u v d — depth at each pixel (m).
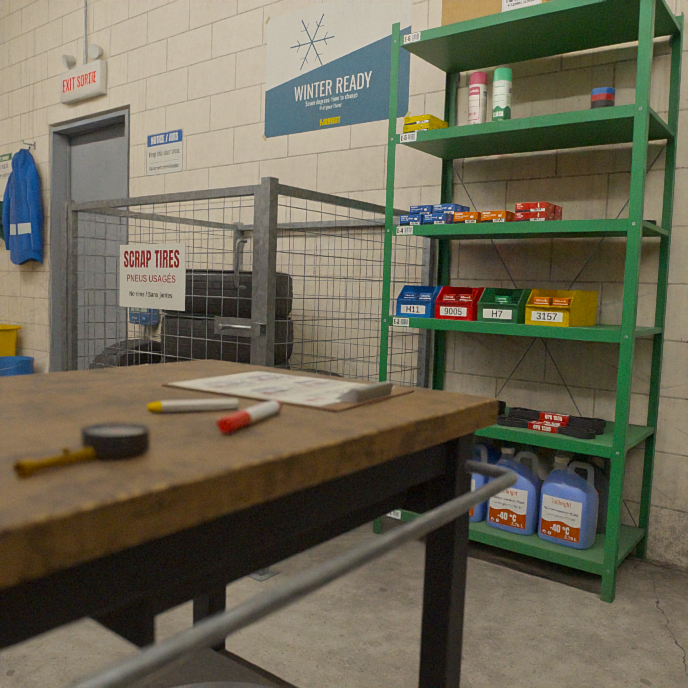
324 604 1.992
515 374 2.698
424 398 0.970
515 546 2.238
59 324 4.949
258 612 0.512
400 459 0.869
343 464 0.692
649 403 2.370
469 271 2.801
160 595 0.639
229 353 2.826
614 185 2.423
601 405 2.492
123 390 0.948
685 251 2.288
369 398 0.921
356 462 0.711
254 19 3.490
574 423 2.239
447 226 2.336
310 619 1.897
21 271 5.151
